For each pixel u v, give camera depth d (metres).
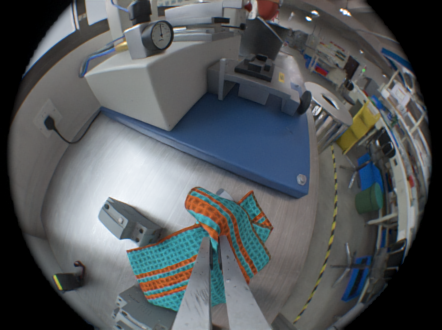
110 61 0.150
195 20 0.124
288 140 0.204
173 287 0.097
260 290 0.105
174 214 0.162
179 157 0.211
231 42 0.246
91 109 0.276
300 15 3.755
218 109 0.234
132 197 0.168
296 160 0.184
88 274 0.067
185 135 0.198
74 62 0.122
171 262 0.117
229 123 0.216
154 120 0.186
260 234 0.142
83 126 0.249
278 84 0.184
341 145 1.219
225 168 0.196
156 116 0.173
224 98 0.255
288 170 0.174
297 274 0.112
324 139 0.516
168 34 0.105
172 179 0.190
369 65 2.957
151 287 0.088
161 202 0.170
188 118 0.218
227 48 0.245
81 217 0.127
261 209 0.168
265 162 0.179
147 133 0.219
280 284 0.107
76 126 0.235
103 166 0.190
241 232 0.126
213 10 0.103
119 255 0.114
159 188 0.180
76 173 0.171
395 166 0.387
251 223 0.142
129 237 0.100
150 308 0.061
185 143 0.190
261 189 0.188
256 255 0.123
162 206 0.167
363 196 0.728
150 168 0.197
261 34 0.378
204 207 0.107
